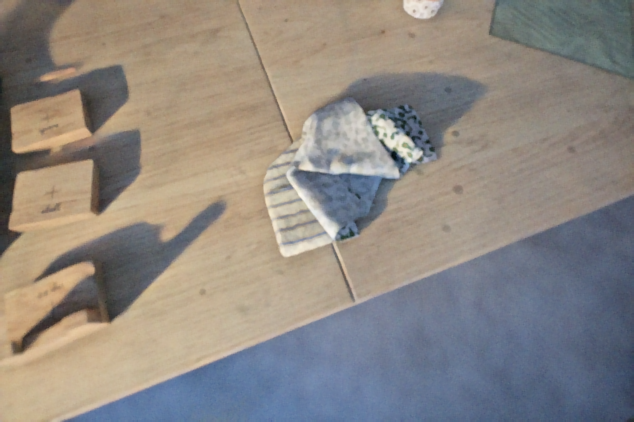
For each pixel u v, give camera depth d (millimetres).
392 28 611
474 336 1169
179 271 410
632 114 531
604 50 593
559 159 492
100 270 405
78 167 448
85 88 536
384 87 548
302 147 466
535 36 606
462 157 490
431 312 1202
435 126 514
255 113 520
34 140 466
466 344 1157
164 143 492
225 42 588
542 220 448
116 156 481
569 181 476
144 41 585
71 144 488
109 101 525
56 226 433
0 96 525
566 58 584
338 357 1133
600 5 648
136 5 626
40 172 444
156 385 1088
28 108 490
